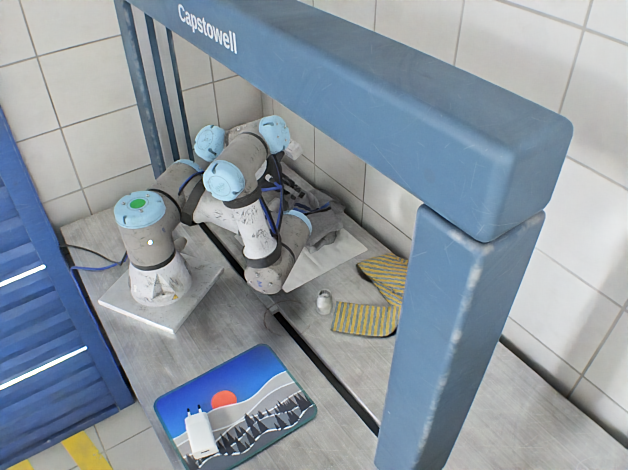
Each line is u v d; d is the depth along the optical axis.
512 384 0.840
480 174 0.337
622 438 0.778
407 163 0.398
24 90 1.018
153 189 0.924
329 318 0.958
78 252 1.099
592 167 0.655
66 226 1.169
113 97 1.149
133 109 1.196
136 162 1.279
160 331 0.933
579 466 0.722
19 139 1.066
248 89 1.362
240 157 0.765
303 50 0.461
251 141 0.798
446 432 0.605
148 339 0.918
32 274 1.202
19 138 1.065
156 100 1.038
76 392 1.494
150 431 1.584
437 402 0.511
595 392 0.796
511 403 0.812
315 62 0.450
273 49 0.502
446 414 0.555
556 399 0.815
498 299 0.443
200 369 0.869
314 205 1.144
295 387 0.839
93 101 1.125
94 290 1.011
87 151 1.182
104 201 1.284
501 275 0.414
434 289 0.434
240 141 0.792
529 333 0.882
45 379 1.386
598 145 0.635
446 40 0.781
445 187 0.372
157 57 0.991
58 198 1.202
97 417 1.579
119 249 1.107
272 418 0.795
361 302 0.989
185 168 0.979
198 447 0.730
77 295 1.288
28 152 1.095
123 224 0.854
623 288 0.682
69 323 1.345
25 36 0.961
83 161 1.189
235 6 0.556
